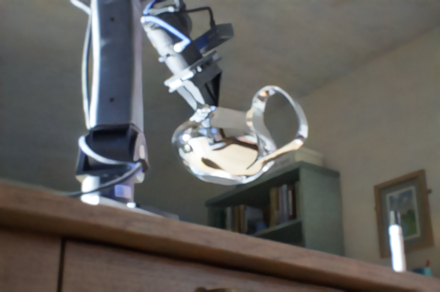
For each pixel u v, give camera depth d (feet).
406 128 12.398
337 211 12.969
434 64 12.267
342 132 13.558
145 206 2.953
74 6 11.818
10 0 11.684
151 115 15.443
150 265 2.888
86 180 3.213
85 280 2.702
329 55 13.211
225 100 14.815
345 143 13.430
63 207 2.567
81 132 16.223
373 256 12.300
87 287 2.698
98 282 2.730
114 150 3.270
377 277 3.431
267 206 14.609
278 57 13.267
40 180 18.912
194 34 12.561
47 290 2.618
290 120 14.799
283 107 15.072
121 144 3.271
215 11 11.933
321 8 11.867
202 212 16.427
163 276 2.908
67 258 2.686
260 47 12.951
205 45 4.543
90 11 3.578
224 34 4.426
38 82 14.130
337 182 13.210
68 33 12.544
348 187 13.111
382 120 12.860
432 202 11.634
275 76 13.910
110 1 3.491
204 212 16.367
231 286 3.096
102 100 3.387
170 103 14.935
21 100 14.819
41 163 17.864
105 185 2.935
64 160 17.694
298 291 3.315
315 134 14.119
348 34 12.578
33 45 12.904
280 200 13.208
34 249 2.635
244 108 15.146
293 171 12.959
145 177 18.744
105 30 3.487
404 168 12.227
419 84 12.410
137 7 3.547
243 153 4.038
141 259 2.872
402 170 12.250
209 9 4.564
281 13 11.990
